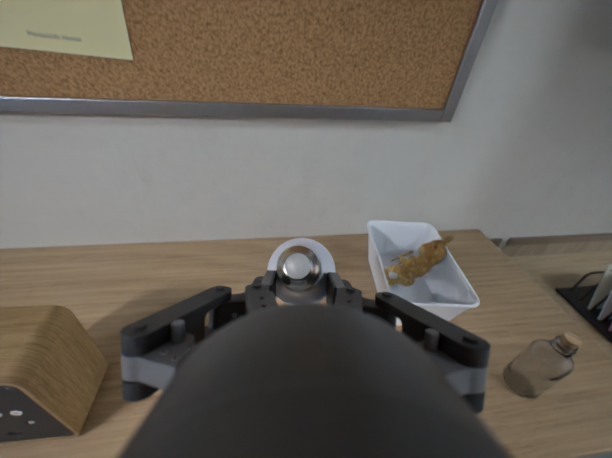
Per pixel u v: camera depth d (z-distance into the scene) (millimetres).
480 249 551
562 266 666
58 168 404
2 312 247
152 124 386
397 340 57
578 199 595
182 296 418
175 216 481
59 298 402
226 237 525
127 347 97
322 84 372
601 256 705
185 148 412
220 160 431
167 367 93
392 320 143
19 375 211
